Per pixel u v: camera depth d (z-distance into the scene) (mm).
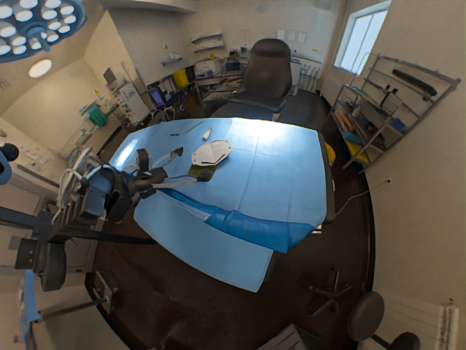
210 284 784
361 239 770
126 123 2847
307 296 626
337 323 358
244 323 555
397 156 503
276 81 1134
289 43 1629
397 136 475
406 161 390
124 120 2660
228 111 1102
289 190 387
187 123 667
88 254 660
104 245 885
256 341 425
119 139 2291
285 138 510
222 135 559
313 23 887
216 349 374
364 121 952
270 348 317
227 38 1849
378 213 710
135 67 1249
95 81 1128
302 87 2693
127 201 162
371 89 698
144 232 1033
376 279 401
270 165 449
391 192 571
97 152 2120
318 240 890
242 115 1043
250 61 1059
